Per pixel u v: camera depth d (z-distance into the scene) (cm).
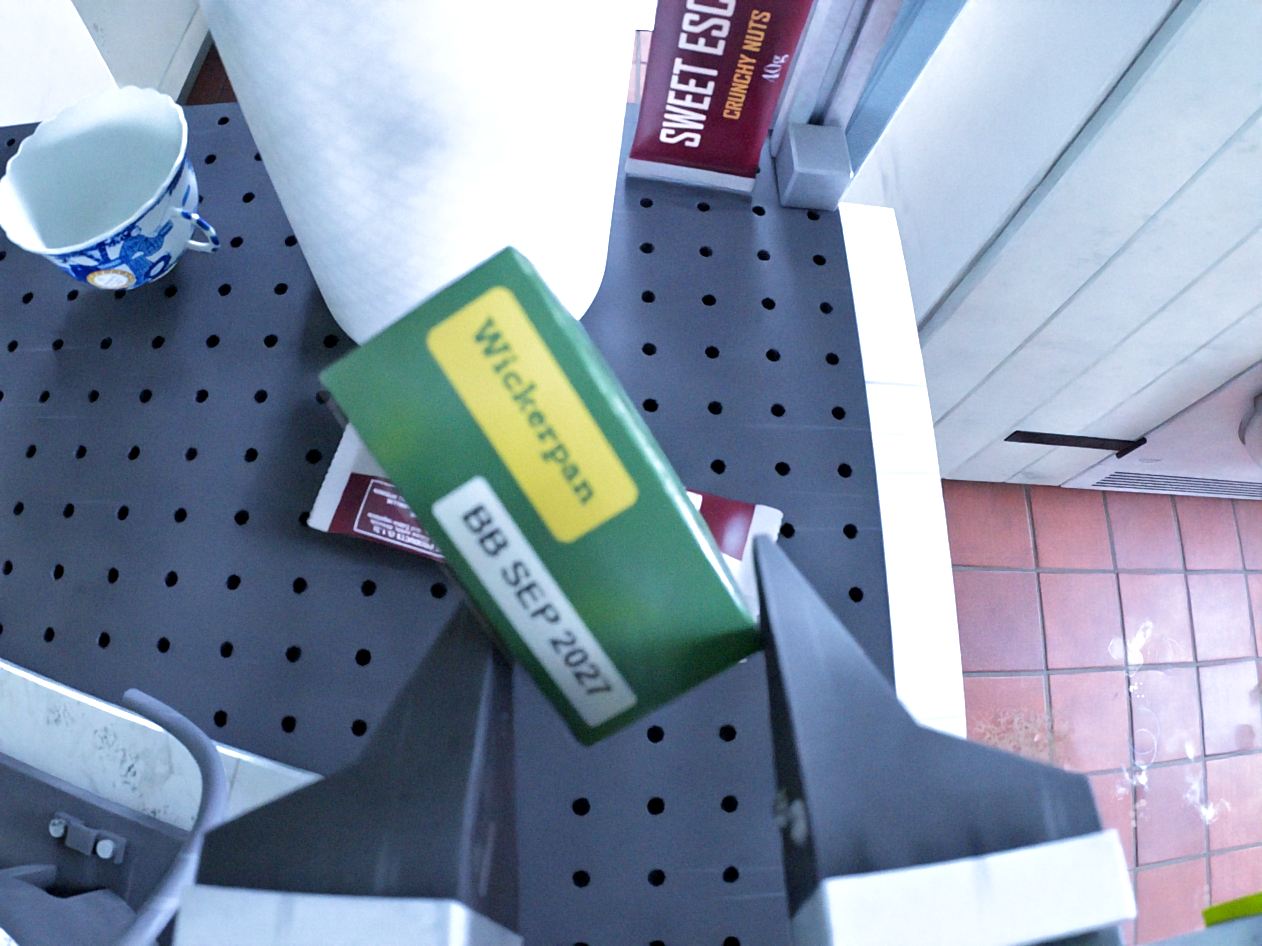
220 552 27.5
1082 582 112.5
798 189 33.4
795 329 32.7
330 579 27.6
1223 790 103.2
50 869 20.1
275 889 8.8
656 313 32.3
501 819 11.2
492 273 10.4
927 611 29.5
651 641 11.6
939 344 74.1
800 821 9.3
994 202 59.5
